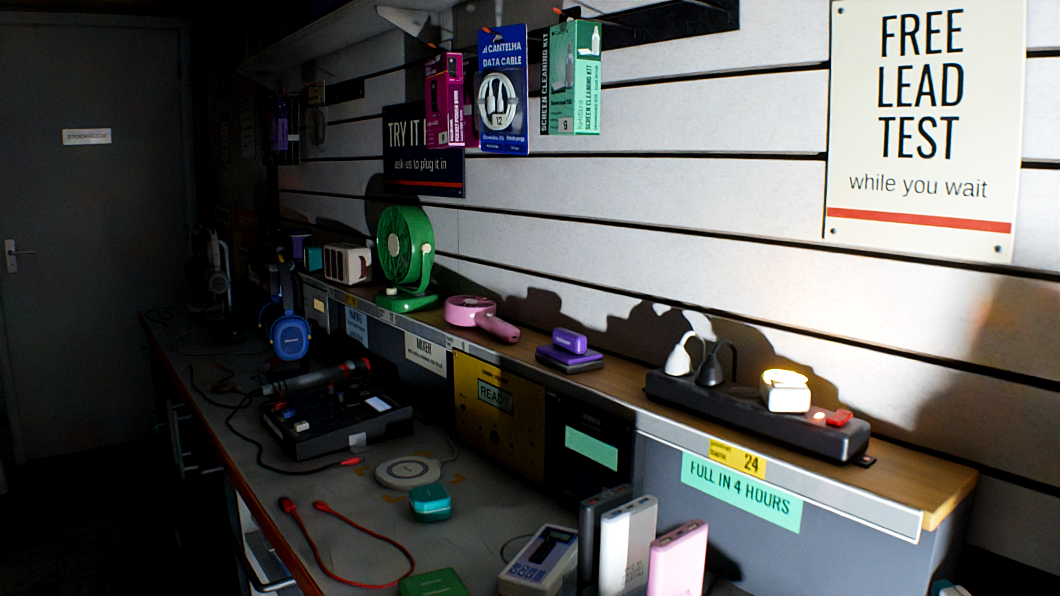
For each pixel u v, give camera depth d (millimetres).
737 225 812
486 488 977
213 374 1480
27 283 2781
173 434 1533
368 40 1591
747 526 708
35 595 1911
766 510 685
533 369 954
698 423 742
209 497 1029
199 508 1595
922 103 608
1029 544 560
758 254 792
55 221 2825
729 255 827
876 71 641
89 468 2853
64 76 2757
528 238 1156
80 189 2876
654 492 820
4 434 2549
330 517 882
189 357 1607
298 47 1667
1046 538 547
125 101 2943
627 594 627
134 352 3125
